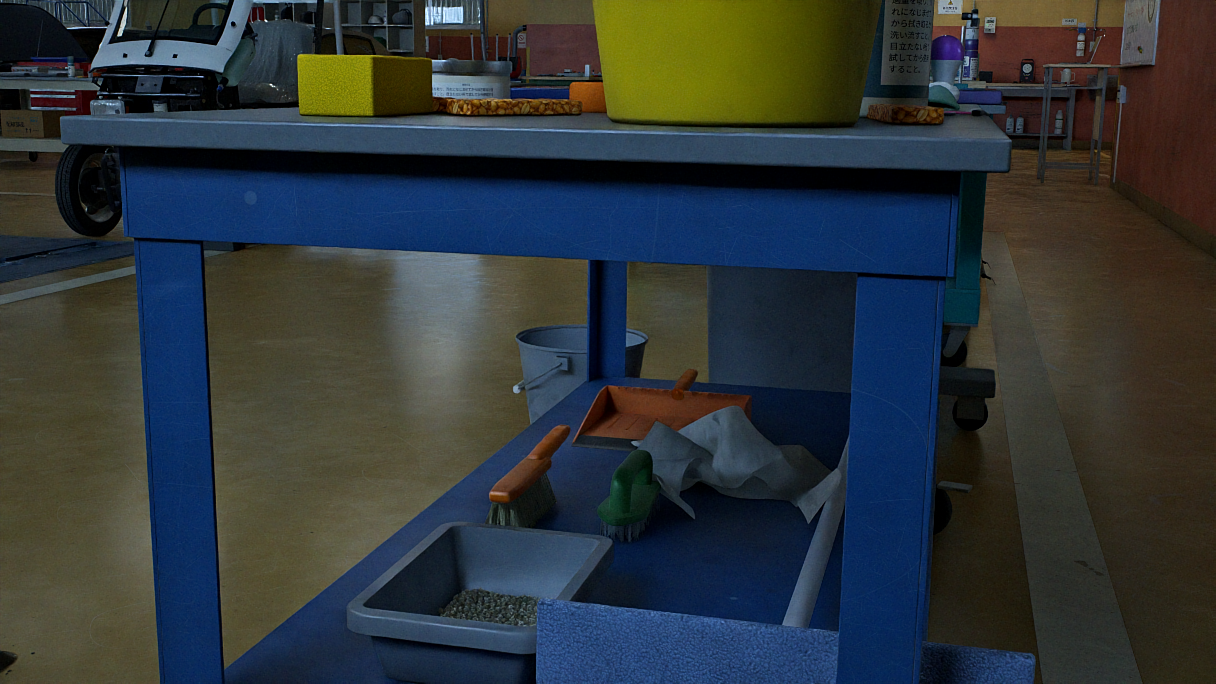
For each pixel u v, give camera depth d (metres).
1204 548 2.297
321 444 2.862
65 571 2.115
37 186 9.115
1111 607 2.027
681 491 1.799
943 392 3.001
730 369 2.580
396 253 5.953
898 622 0.957
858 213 0.903
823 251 0.914
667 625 1.079
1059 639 1.907
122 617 1.940
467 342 3.983
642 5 0.964
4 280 5.026
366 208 0.993
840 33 0.966
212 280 5.101
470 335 4.092
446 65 1.333
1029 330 4.303
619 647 1.092
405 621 1.176
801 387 2.553
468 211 0.973
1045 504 2.520
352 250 6.032
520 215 0.964
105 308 4.465
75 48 16.985
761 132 0.883
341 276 5.250
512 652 1.155
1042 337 4.195
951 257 0.894
